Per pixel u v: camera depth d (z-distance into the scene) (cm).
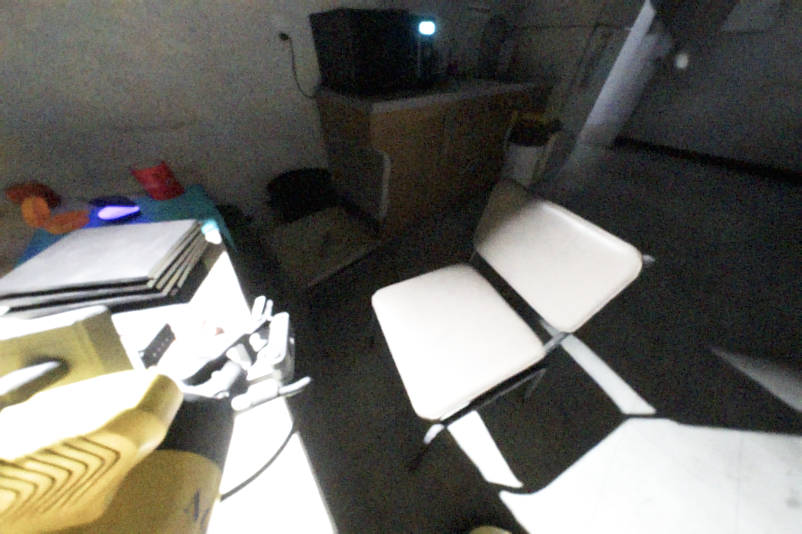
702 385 99.9
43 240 54.0
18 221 59.7
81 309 39.7
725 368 105.4
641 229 185.9
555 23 180.6
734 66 253.5
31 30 73.7
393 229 156.5
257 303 22.5
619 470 79.5
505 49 198.3
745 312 128.1
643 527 70.1
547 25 184.6
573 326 55.3
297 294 133.7
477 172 187.8
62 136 87.5
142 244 43.6
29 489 6.5
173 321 38.6
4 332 8.0
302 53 120.3
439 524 70.0
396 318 70.5
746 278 147.2
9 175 84.6
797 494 75.7
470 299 75.9
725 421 90.3
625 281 45.0
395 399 94.6
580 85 188.0
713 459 81.9
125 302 40.7
